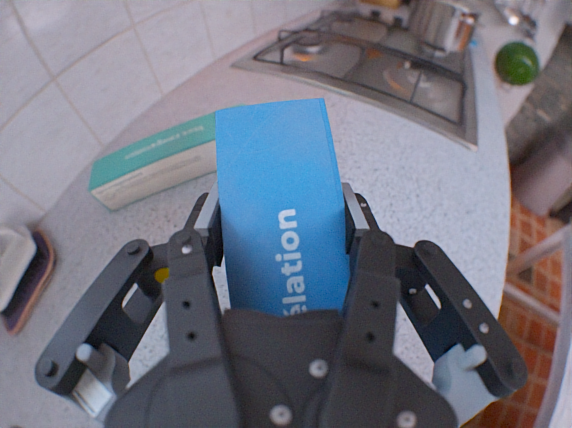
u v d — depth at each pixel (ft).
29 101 0.631
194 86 1.339
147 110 1.261
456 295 0.191
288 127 0.330
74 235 0.851
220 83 1.323
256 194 0.318
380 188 0.866
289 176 0.320
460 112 1.090
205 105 1.210
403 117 1.066
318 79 1.227
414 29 1.331
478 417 2.186
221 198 0.318
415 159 0.931
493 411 2.163
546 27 1.633
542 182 3.291
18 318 0.609
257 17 1.574
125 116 1.151
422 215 0.798
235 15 1.394
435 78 1.248
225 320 0.187
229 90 1.268
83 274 0.757
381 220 0.800
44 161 0.824
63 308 0.685
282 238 0.310
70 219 0.897
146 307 0.252
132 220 0.867
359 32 1.698
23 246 0.669
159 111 1.235
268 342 0.170
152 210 0.883
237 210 0.315
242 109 0.335
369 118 1.073
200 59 1.393
